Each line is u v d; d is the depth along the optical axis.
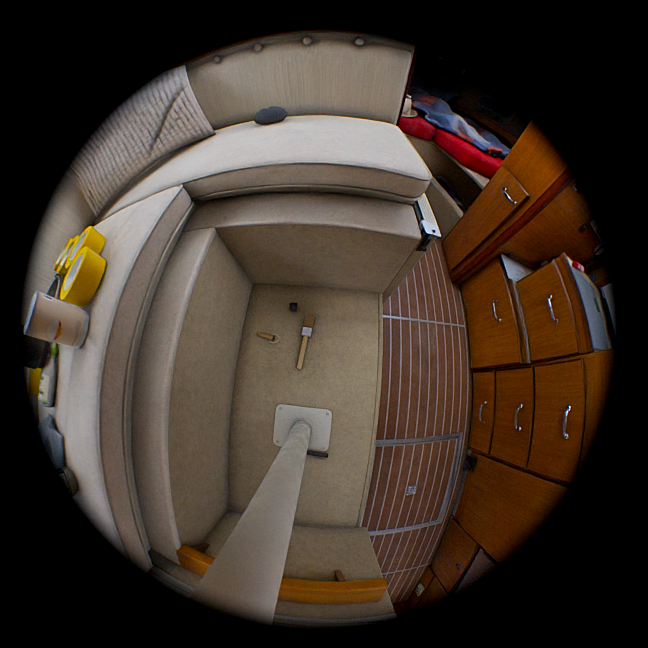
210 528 0.297
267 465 0.494
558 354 0.290
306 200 0.373
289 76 0.225
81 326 0.144
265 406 0.550
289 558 0.264
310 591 0.136
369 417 0.536
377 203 0.370
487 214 0.532
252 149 0.261
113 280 0.186
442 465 0.653
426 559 0.448
